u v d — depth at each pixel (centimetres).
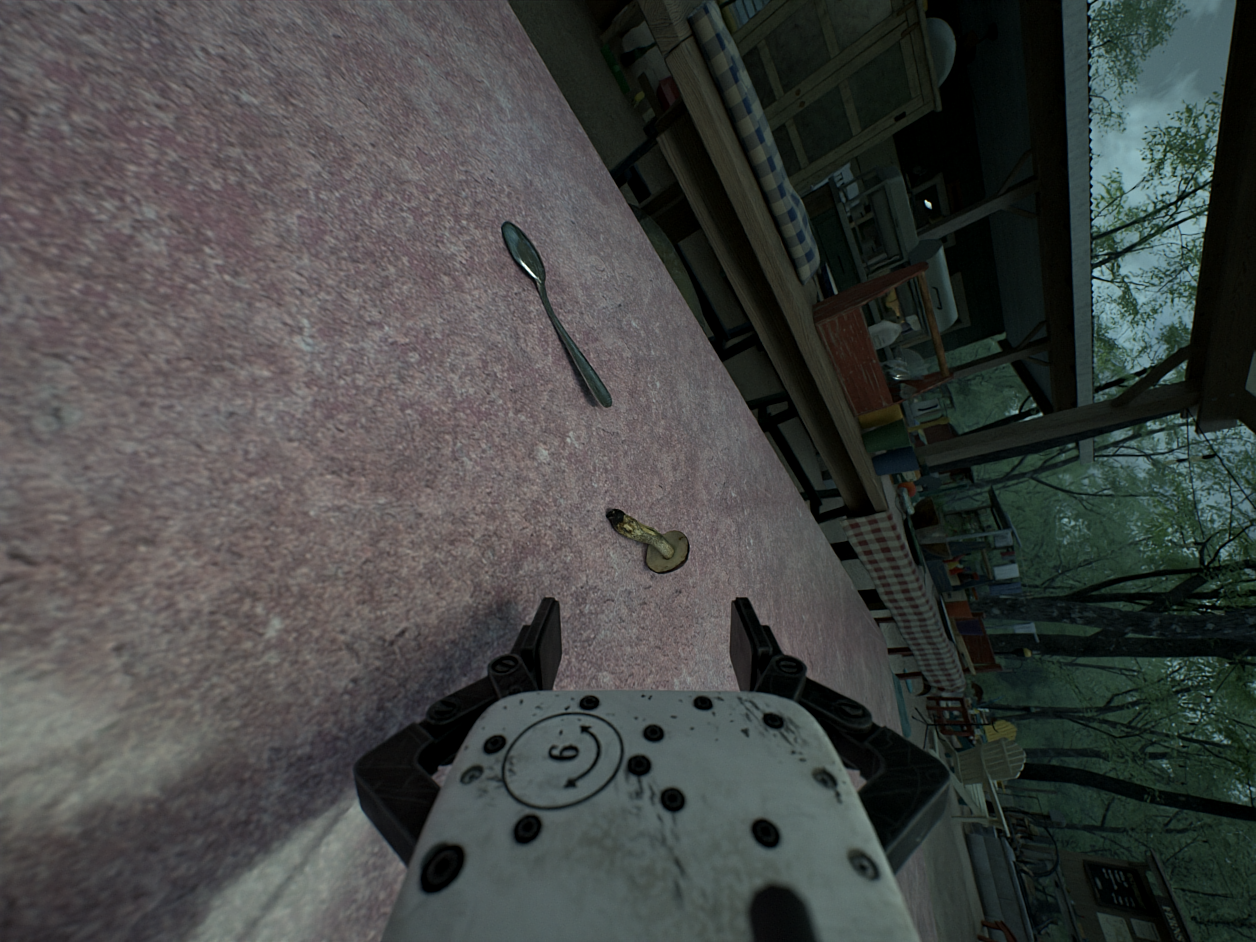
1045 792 885.1
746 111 87.7
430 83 27.2
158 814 11.4
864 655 80.6
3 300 11.6
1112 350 966.5
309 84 20.5
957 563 224.8
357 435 18.0
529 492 24.8
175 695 12.2
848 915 7.3
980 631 237.4
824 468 465.4
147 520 12.7
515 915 7.3
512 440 24.8
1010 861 540.5
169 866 11.3
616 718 11.7
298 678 14.4
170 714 12.0
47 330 12.1
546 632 17.0
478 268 26.3
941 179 606.3
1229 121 218.4
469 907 7.5
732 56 86.6
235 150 17.2
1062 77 348.9
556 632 18.9
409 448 19.7
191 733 12.3
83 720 10.9
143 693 11.8
